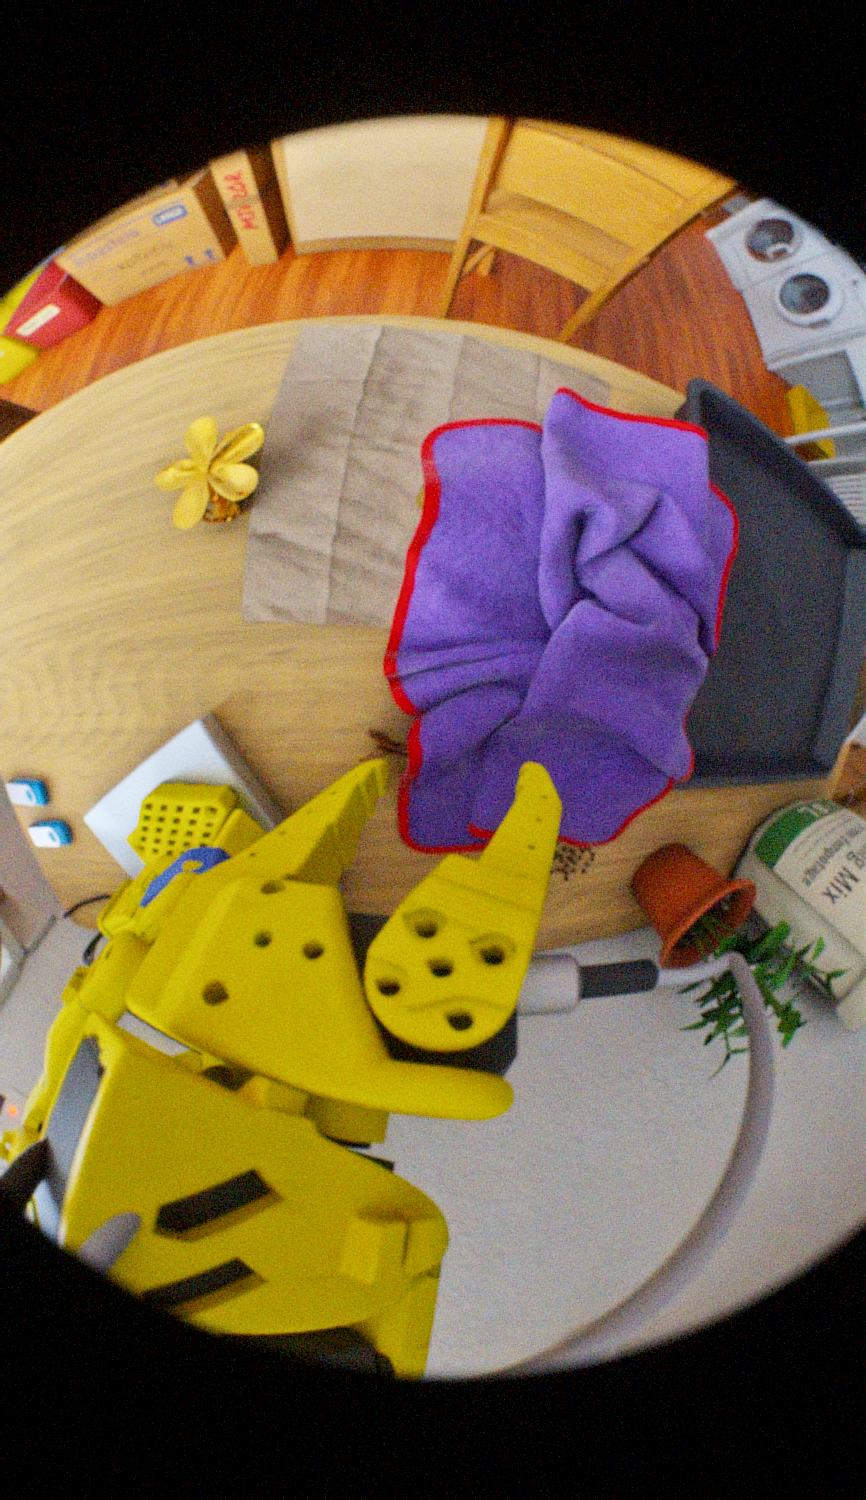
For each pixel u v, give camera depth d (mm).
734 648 206
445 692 174
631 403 137
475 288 492
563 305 534
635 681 171
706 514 136
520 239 195
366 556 158
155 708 165
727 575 182
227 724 178
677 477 133
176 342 392
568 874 255
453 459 131
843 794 399
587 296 506
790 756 258
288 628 166
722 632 200
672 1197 72
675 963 222
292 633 167
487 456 129
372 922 53
